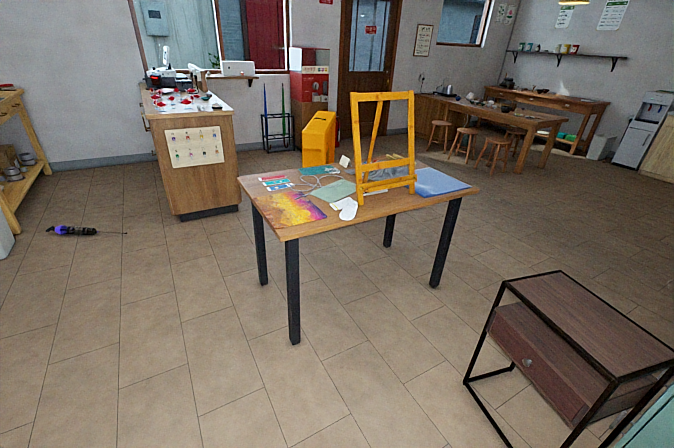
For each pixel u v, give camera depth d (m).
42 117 3.358
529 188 3.852
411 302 2.059
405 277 2.276
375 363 1.656
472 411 1.461
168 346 1.686
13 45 3.026
